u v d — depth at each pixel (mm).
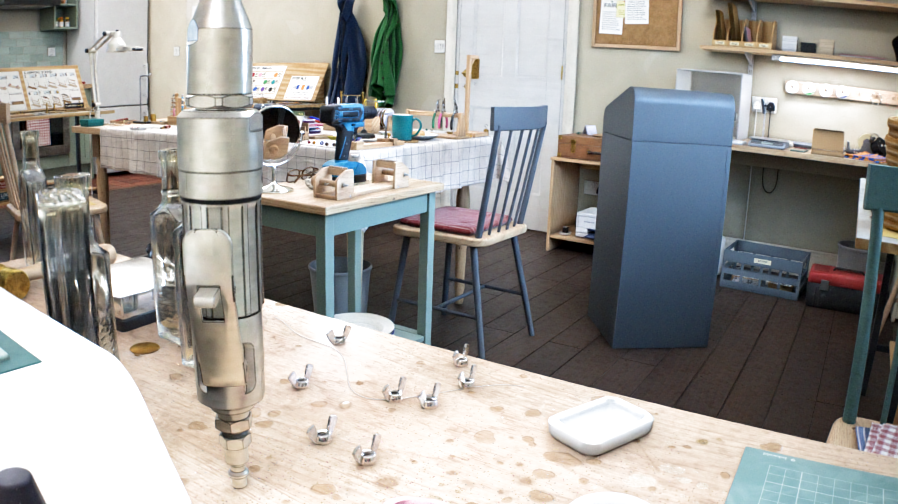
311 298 3205
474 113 4853
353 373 507
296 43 5583
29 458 199
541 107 2503
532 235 4636
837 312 3219
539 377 512
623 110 2642
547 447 413
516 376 513
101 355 244
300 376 497
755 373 2504
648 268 2660
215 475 364
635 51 4163
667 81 4094
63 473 205
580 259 4071
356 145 2339
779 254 3678
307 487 361
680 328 2729
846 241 3568
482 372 518
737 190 3989
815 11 3554
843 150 3327
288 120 1809
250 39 303
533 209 4733
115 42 3151
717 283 3670
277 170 2502
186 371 493
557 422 419
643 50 4135
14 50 5955
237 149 301
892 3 3119
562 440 414
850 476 368
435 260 3937
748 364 2588
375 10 5116
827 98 3614
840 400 2260
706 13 3888
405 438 418
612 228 2772
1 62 5862
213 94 296
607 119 2854
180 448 388
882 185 1114
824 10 3526
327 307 1728
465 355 535
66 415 215
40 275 657
